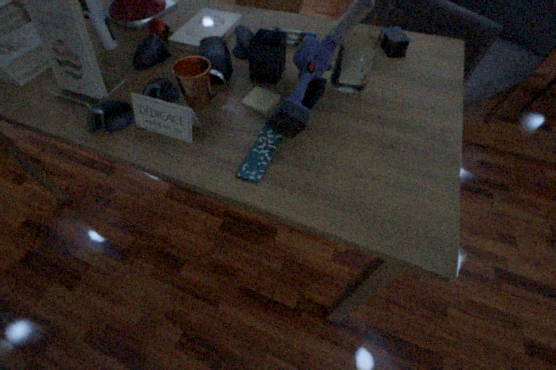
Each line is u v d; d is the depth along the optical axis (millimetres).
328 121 655
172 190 1484
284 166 582
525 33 1290
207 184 563
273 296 1153
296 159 591
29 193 1510
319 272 1203
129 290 1190
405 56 796
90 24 989
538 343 1022
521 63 1282
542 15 1220
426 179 549
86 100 737
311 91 659
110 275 1231
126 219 1392
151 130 659
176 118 608
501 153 1542
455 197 523
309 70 609
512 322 1065
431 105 673
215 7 1028
